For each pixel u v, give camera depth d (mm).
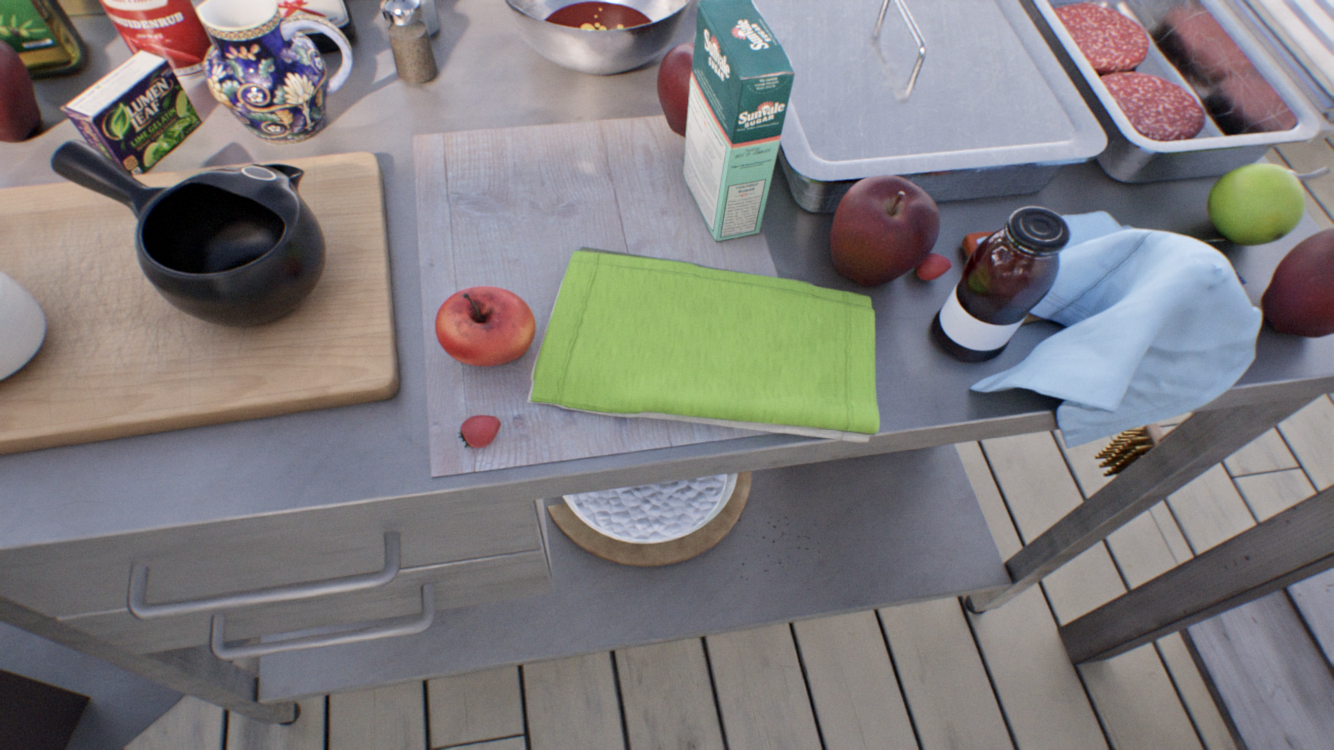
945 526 1319
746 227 709
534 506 723
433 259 694
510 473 598
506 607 1222
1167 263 576
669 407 610
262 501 579
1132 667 1415
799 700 1364
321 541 662
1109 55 845
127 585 676
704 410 609
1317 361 682
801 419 607
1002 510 1555
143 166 726
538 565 801
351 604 811
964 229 740
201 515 572
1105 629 1307
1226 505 1581
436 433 611
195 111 753
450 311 603
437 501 602
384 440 607
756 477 1348
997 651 1419
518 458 603
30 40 750
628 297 663
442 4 871
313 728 1309
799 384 628
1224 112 812
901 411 639
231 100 696
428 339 653
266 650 759
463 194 733
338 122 774
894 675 1392
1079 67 762
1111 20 875
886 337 675
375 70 814
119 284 642
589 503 1295
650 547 1264
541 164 756
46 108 767
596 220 724
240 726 1306
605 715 1339
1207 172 773
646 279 673
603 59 762
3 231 664
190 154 745
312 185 703
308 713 1320
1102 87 749
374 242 674
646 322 651
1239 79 794
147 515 570
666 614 1227
